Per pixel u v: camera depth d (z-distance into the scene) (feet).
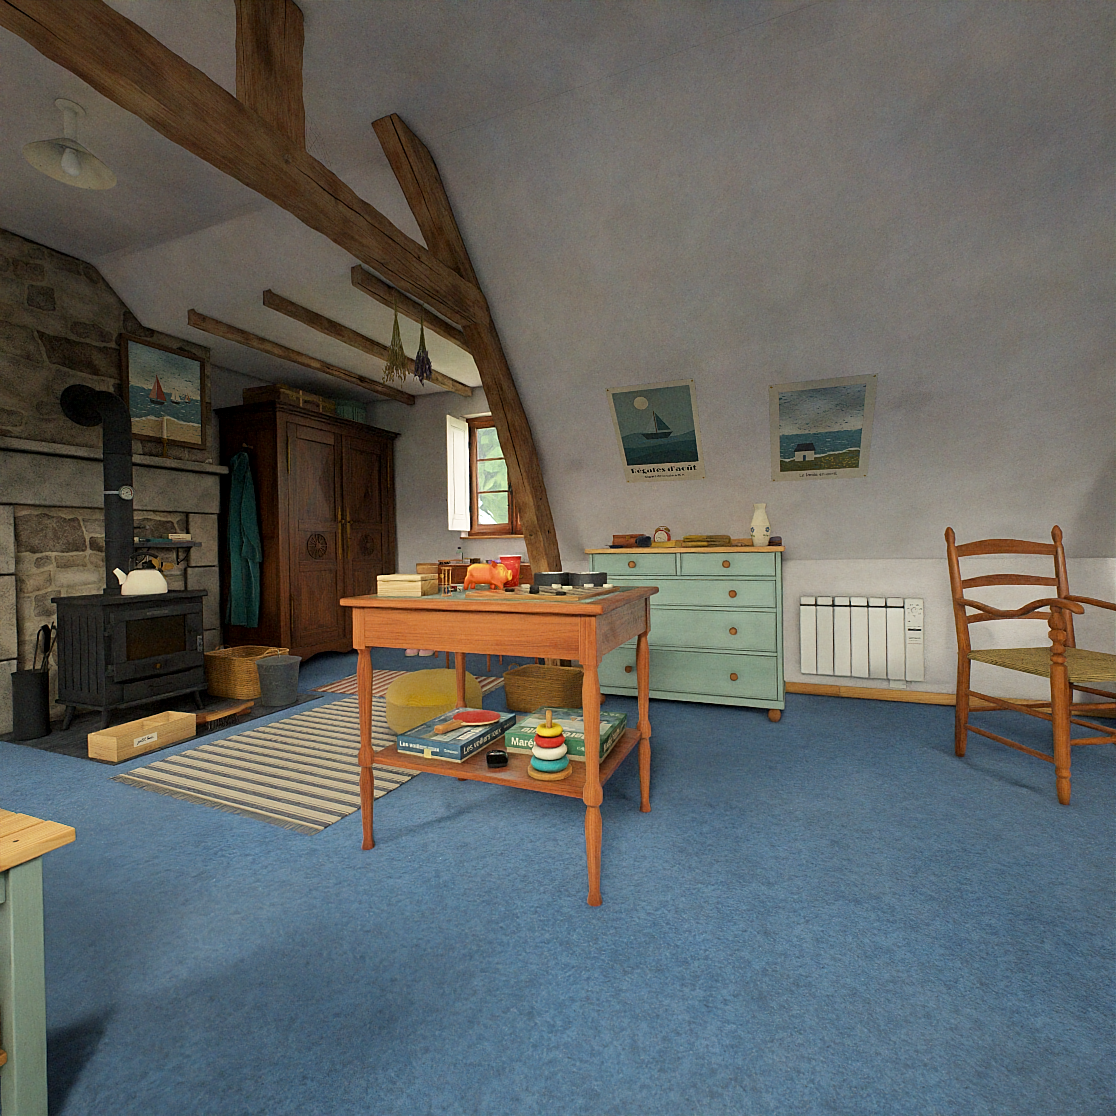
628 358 8.941
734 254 7.512
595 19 5.766
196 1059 3.241
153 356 11.402
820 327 7.849
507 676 10.037
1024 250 6.650
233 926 4.384
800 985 3.707
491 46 6.057
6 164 7.761
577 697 10.023
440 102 6.807
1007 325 7.223
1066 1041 3.263
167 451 11.697
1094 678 6.104
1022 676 9.517
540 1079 3.084
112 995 3.720
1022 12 5.405
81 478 10.173
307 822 5.990
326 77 6.419
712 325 8.231
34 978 2.796
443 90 6.629
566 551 12.484
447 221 8.006
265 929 4.343
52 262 9.911
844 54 5.930
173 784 7.025
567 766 5.064
